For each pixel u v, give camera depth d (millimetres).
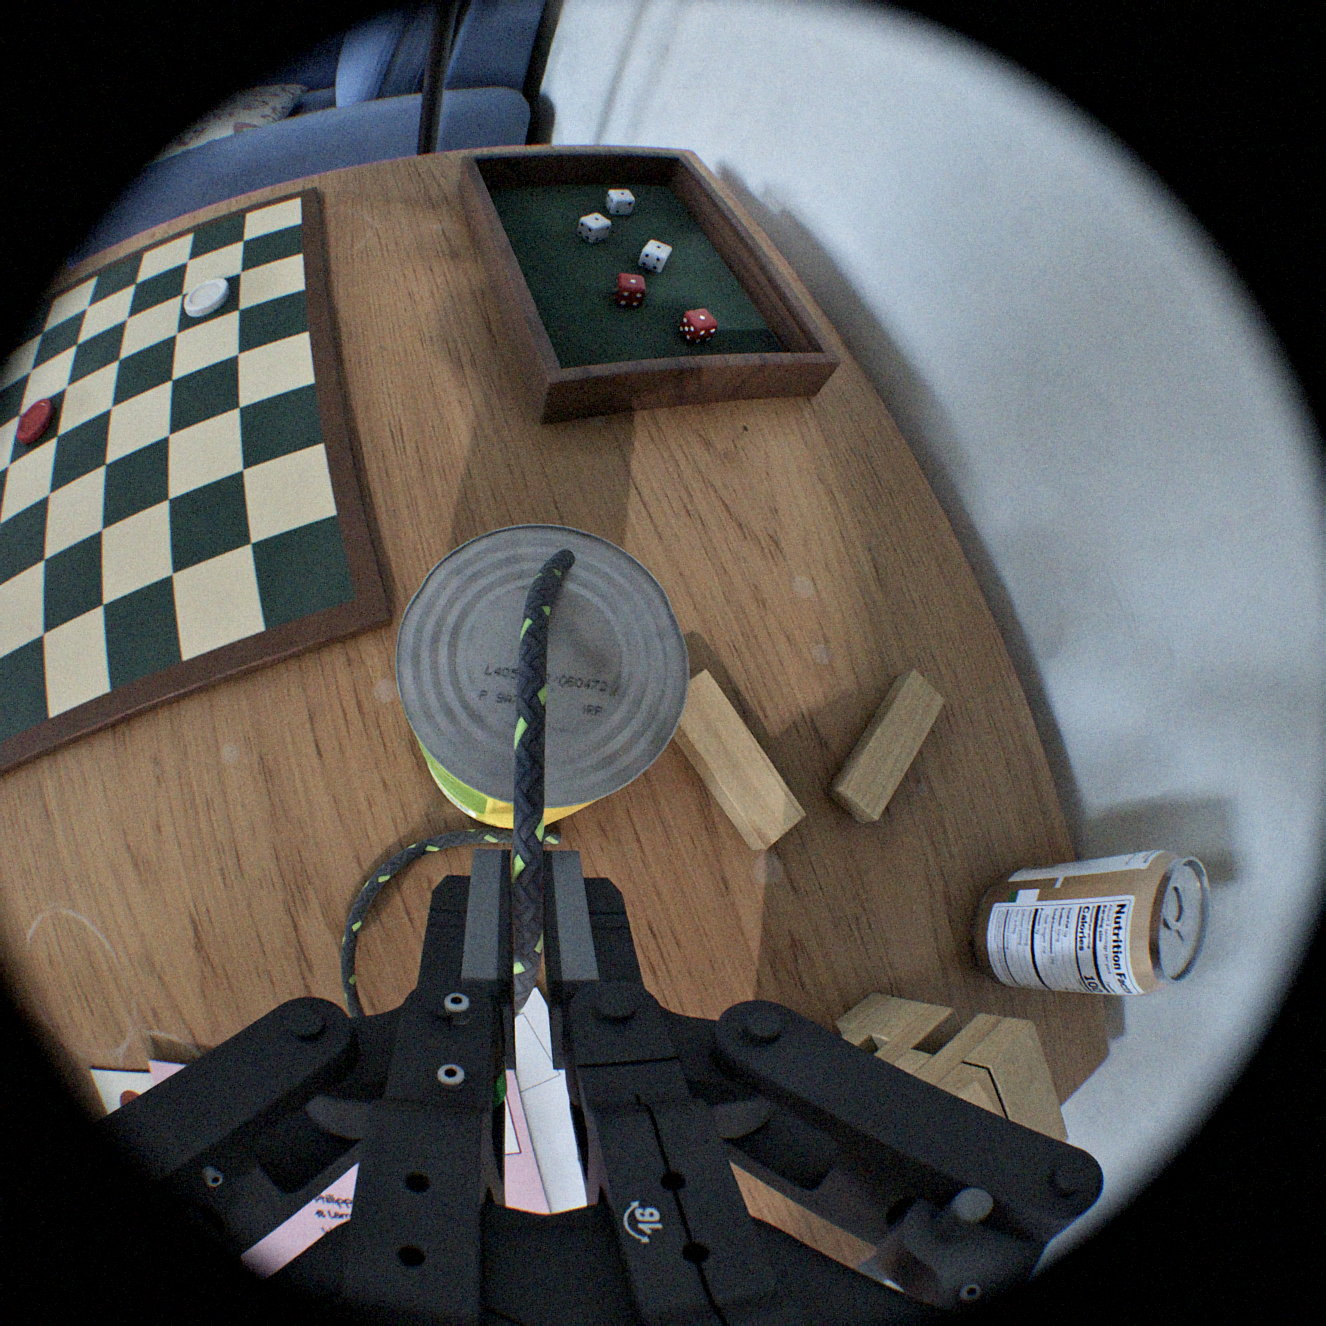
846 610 317
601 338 325
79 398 228
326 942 214
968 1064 168
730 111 408
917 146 277
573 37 563
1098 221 201
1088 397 263
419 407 289
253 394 258
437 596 162
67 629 203
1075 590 315
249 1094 51
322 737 237
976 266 292
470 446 289
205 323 261
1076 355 258
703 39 377
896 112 273
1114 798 315
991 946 262
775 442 337
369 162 653
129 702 206
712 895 260
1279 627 189
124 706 205
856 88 286
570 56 594
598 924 101
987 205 260
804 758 288
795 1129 76
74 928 177
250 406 256
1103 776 321
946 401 361
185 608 224
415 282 312
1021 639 365
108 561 217
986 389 328
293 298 279
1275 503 175
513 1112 207
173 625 221
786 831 260
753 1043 72
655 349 332
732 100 398
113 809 200
